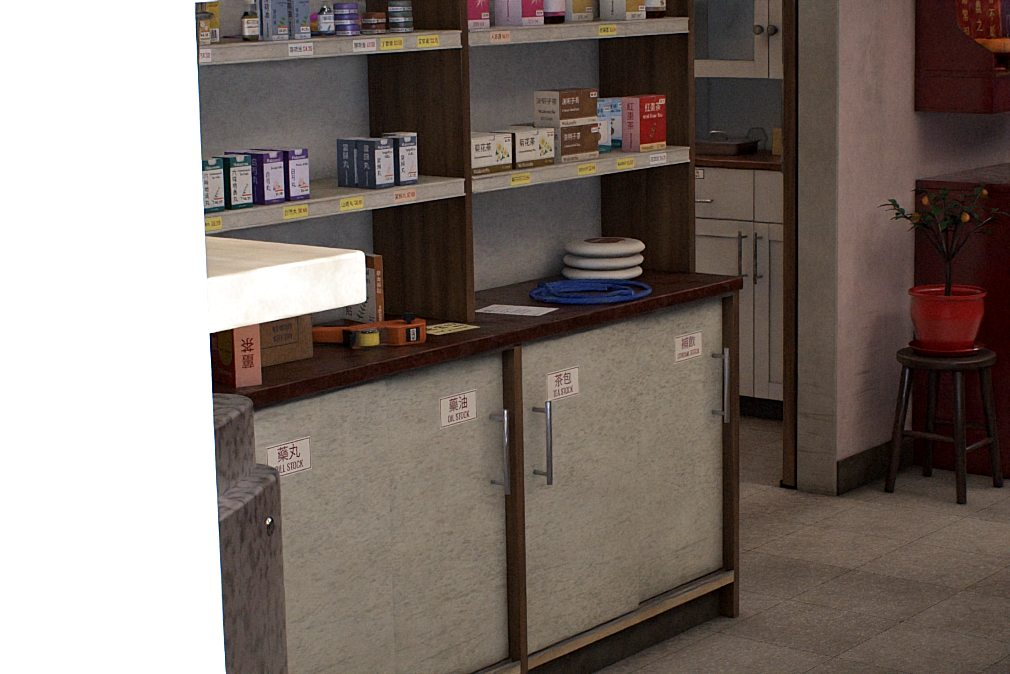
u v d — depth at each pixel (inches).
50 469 20.39
